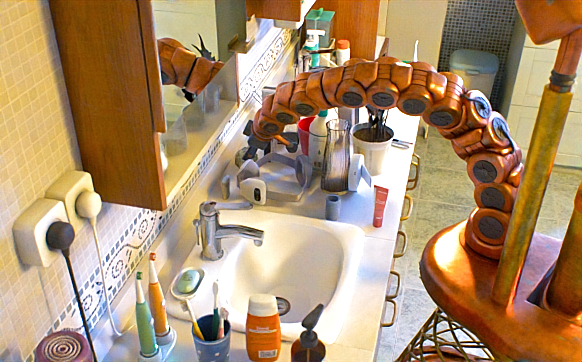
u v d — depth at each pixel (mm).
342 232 1602
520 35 3306
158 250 1469
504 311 1417
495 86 3916
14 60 902
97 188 1142
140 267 1404
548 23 1043
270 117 1592
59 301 1116
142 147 1066
